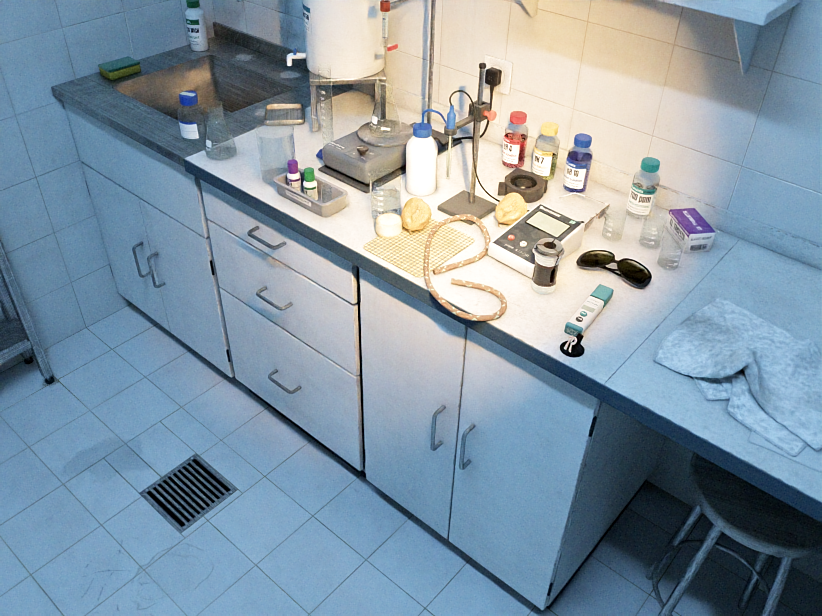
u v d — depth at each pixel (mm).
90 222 2500
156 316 2553
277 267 1840
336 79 1900
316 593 1880
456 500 1791
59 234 2430
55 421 2316
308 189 1664
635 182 1722
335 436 2064
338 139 1796
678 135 1611
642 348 1323
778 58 1401
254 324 2074
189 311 2339
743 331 1358
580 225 1526
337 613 1839
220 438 2277
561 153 1823
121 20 2278
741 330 1360
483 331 1390
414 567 1944
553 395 1380
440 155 1889
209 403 2391
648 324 1376
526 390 1425
